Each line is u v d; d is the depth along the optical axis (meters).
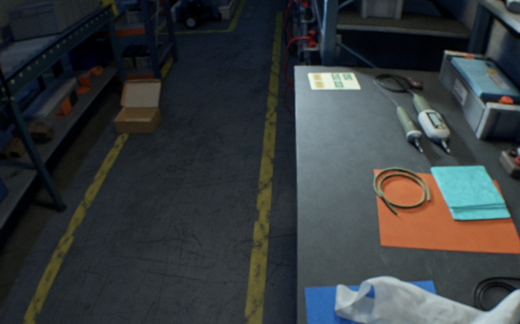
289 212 1.875
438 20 1.240
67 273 1.610
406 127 0.865
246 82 2.988
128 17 2.686
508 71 1.007
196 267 1.637
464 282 0.551
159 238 1.772
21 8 1.838
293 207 1.901
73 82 2.476
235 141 2.362
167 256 1.687
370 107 0.977
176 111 2.683
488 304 0.513
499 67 1.019
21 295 1.501
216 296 1.519
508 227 0.630
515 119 0.816
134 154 2.303
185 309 1.473
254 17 4.360
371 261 0.601
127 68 3.016
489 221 0.647
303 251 0.626
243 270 1.617
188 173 2.139
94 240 1.767
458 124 0.907
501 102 0.820
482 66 0.955
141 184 2.081
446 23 1.217
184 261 1.664
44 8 1.850
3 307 1.441
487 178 0.729
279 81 2.980
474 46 1.124
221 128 2.483
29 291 1.521
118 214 1.904
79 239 1.773
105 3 2.412
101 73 2.585
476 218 0.650
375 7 1.211
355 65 1.678
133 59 2.988
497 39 1.055
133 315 1.449
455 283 0.552
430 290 0.544
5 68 1.594
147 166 2.205
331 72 1.147
